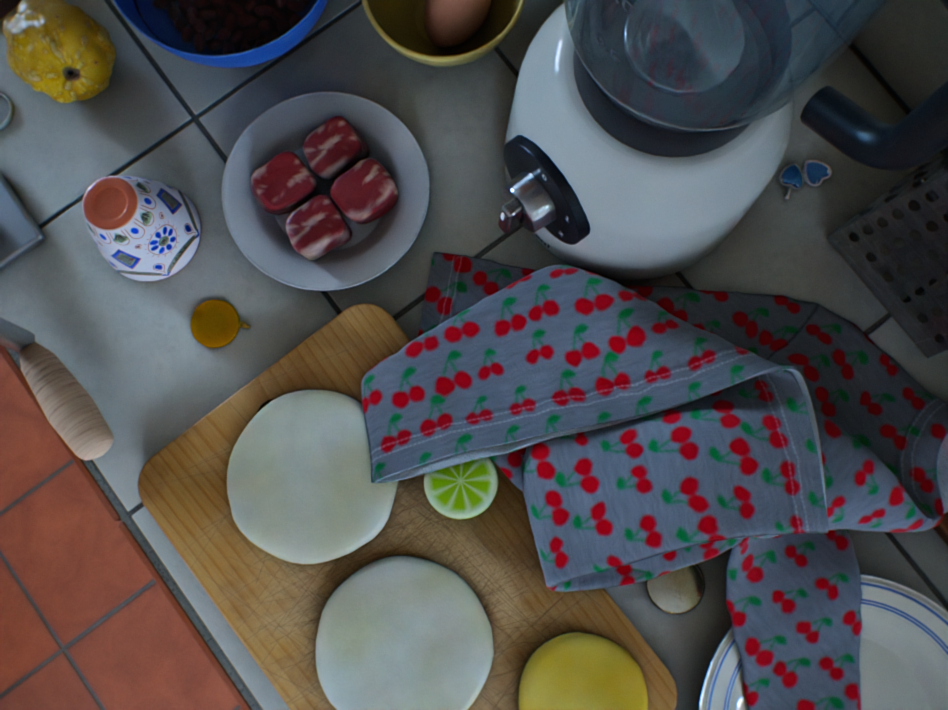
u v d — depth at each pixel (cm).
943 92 28.7
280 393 55.7
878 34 57.4
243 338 57.8
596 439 51.7
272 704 54.5
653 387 51.4
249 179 57.9
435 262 58.0
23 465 146.4
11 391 148.3
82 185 59.4
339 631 52.5
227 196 57.4
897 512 50.8
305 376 55.8
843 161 59.2
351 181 55.7
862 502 50.1
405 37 59.1
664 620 55.0
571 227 49.1
